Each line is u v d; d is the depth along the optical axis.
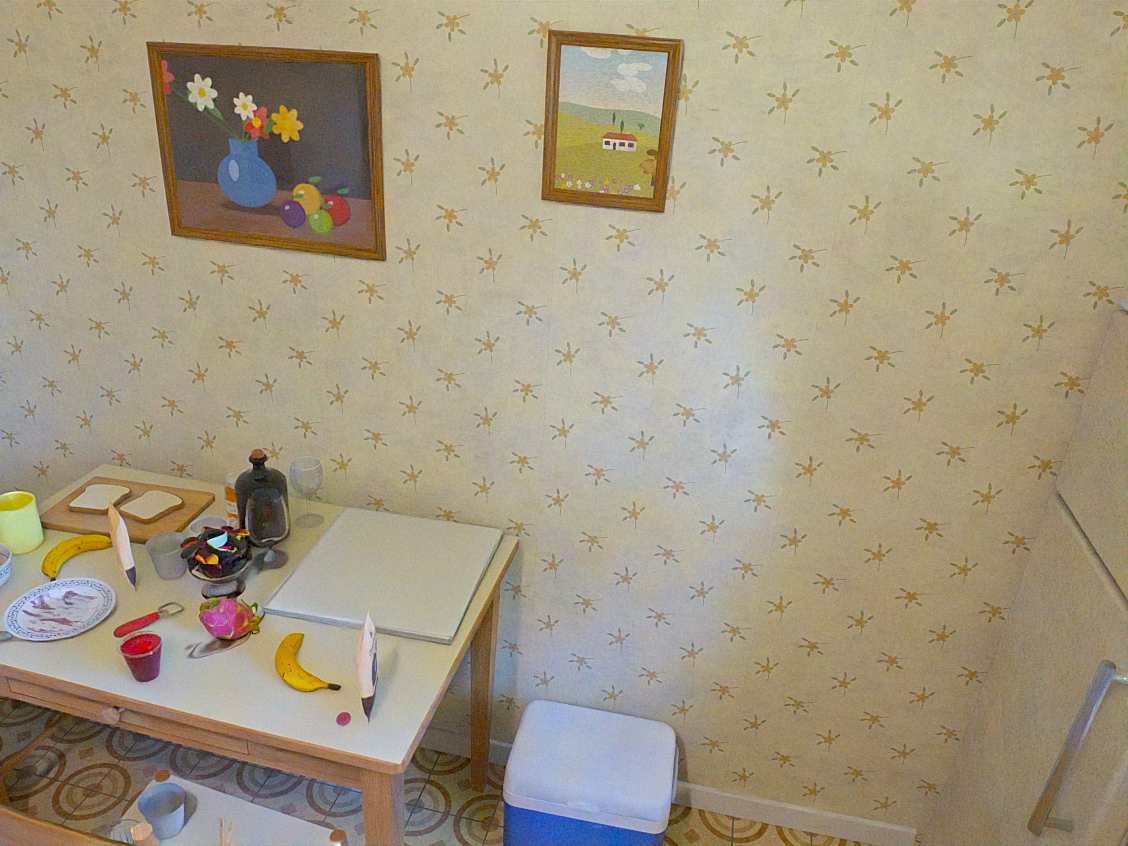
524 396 1.809
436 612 1.614
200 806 1.528
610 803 1.783
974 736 1.781
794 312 1.613
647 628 1.988
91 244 1.886
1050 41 1.342
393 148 1.650
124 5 1.645
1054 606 1.493
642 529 1.881
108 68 1.706
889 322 1.583
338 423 1.939
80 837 1.011
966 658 1.838
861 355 1.620
